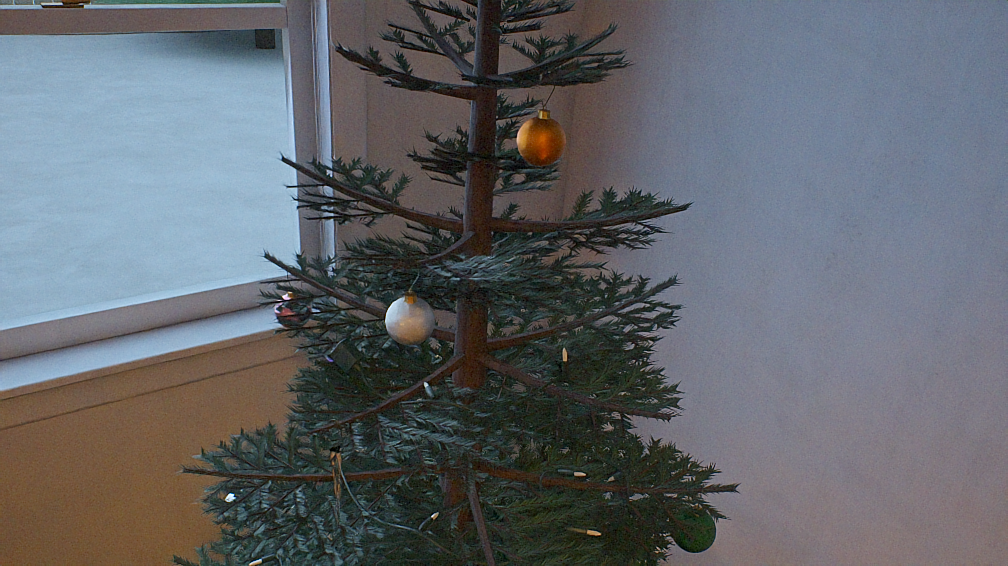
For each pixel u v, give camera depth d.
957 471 1.284
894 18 1.225
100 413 1.566
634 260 1.822
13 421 1.475
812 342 1.462
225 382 1.686
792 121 1.406
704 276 1.652
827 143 1.358
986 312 1.197
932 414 1.299
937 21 1.175
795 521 1.580
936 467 1.312
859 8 1.268
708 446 1.741
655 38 1.637
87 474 1.603
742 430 1.648
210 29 1.458
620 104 1.761
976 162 1.167
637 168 1.755
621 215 0.946
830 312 1.418
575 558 0.958
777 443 1.578
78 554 1.665
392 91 1.623
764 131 1.459
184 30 1.436
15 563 1.599
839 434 1.453
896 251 1.294
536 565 0.940
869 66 1.272
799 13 1.356
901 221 1.277
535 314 1.133
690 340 1.722
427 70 1.647
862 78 1.285
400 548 0.967
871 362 1.370
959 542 1.306
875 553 1.442
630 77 1.719
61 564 1.653
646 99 1.692
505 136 0.944
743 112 1.490
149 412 1.620
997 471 1.231
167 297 1.620
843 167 1.342
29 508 1.567
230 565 1.388
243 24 1.485
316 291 1.798
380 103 1.620
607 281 1.187
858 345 1.385
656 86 1.660
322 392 0.910
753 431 1.624
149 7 1.394
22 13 1.299
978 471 1.256
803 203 1.420
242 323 1.670
